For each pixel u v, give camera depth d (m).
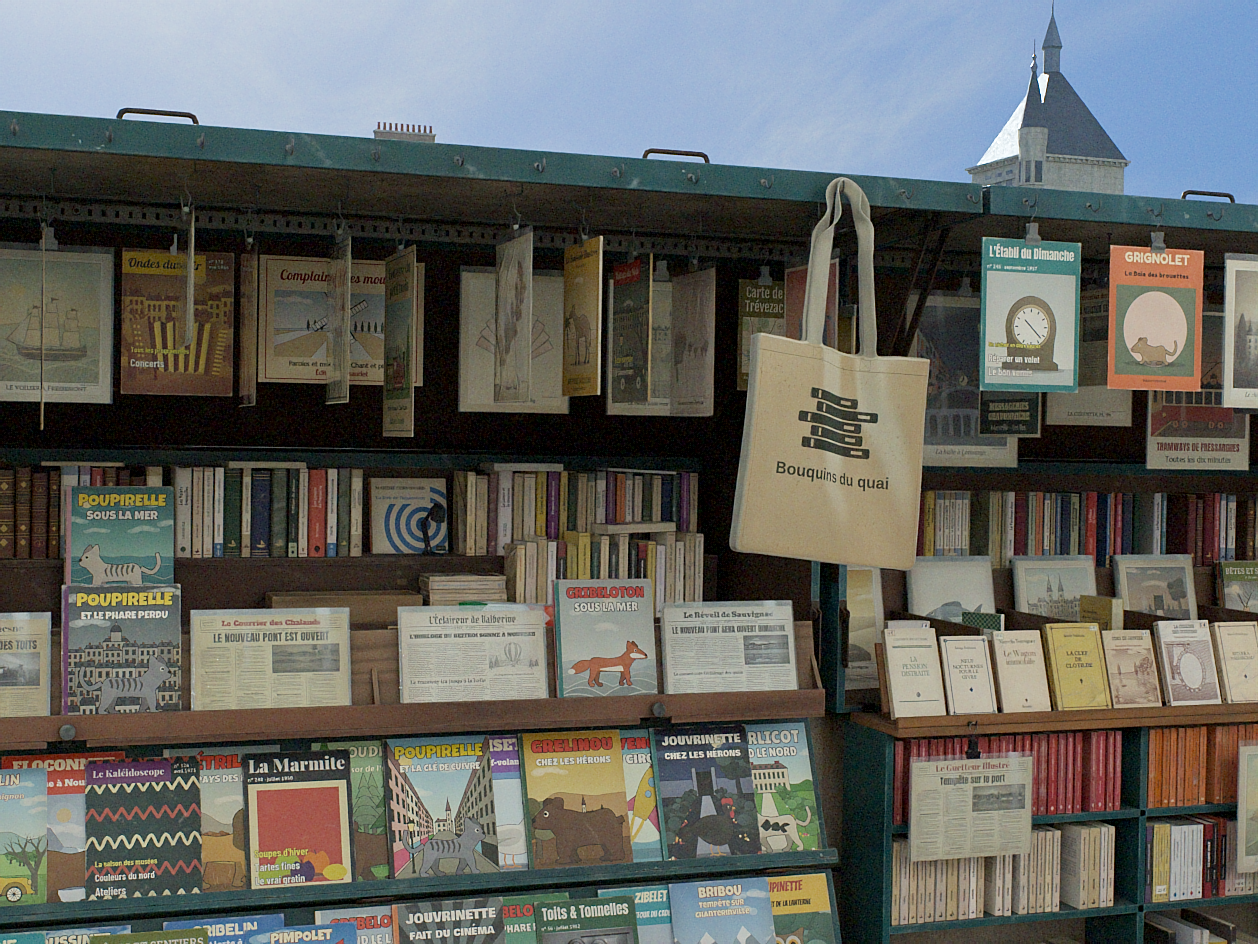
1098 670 3.848
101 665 3.168
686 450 4.376
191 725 3.184
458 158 2.833
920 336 3.883
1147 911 3.868
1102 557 4.596
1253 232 3.387
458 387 3.983
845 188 3.051
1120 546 4.597
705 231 3.680
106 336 3.298
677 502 4.190
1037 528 4.512
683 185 2.979
